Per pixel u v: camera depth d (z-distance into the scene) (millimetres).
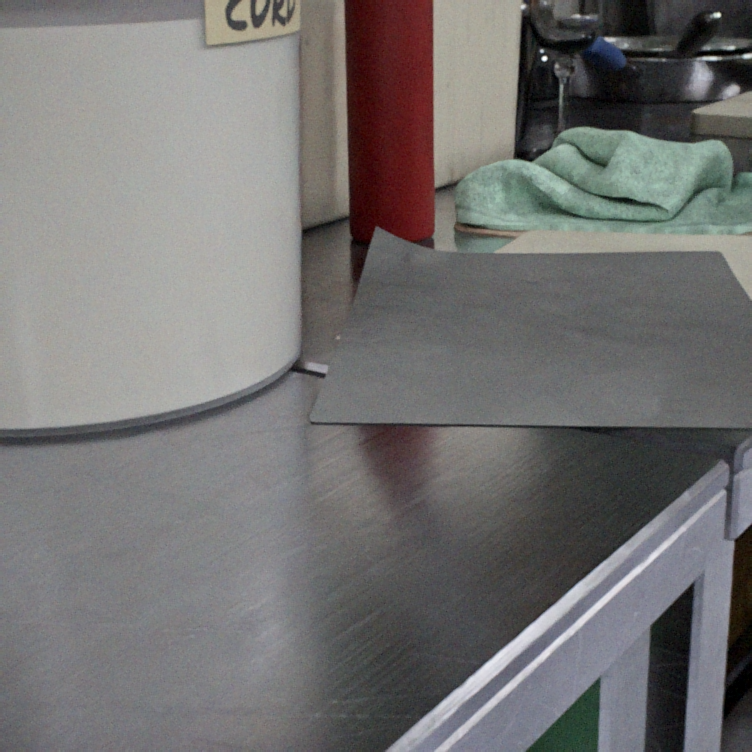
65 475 517
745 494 543
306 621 406
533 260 819
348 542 457
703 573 579
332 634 399
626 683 523
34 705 365
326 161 911
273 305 605
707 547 515
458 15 1012
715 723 626
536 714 410
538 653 403
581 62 1496
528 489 496
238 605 416
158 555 450
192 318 564
